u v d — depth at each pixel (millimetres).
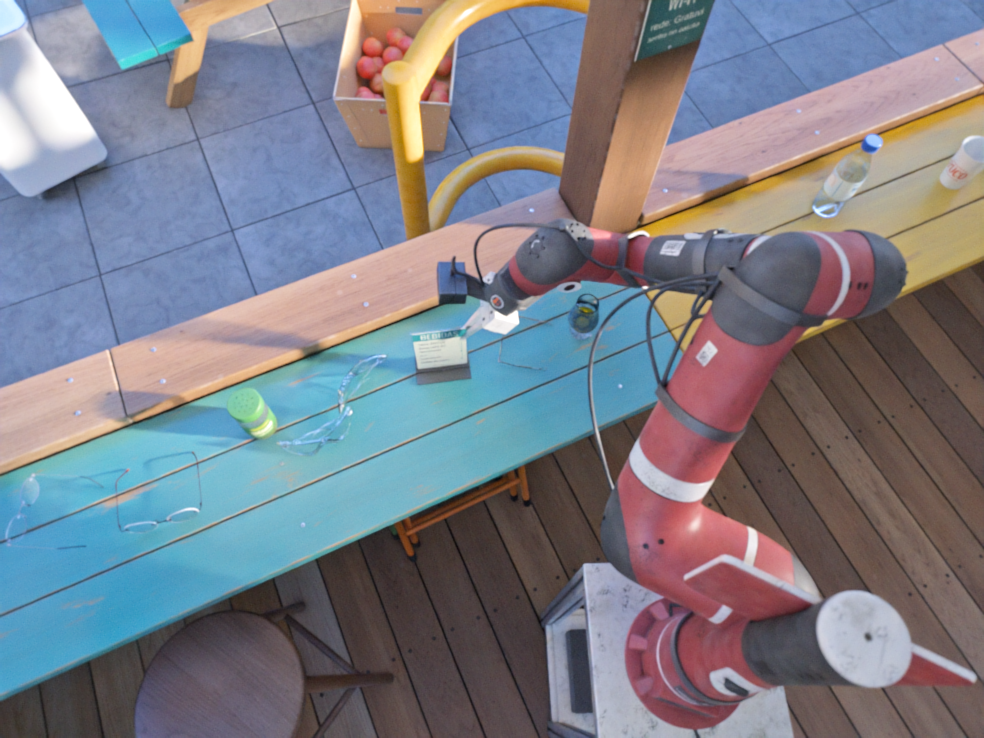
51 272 2607
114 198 2757
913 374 2483
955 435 2387
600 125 1253
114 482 1305
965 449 2366
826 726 2000
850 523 2251
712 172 1582
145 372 1347
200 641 1386
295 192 2784
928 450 2362
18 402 1317
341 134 2918
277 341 1381
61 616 1204
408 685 2027
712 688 955
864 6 3303
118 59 2450
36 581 1228
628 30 1055
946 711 2023
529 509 2252
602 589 1231
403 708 2001
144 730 1317
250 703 1341
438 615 2109
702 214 1593
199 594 1222
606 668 1176
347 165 2849
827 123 1651
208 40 3140
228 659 1374
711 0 1045
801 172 1650
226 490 1302
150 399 1324
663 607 1204
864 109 1671
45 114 2426
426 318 1465
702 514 909
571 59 3128
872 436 2380
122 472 1313
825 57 3156
